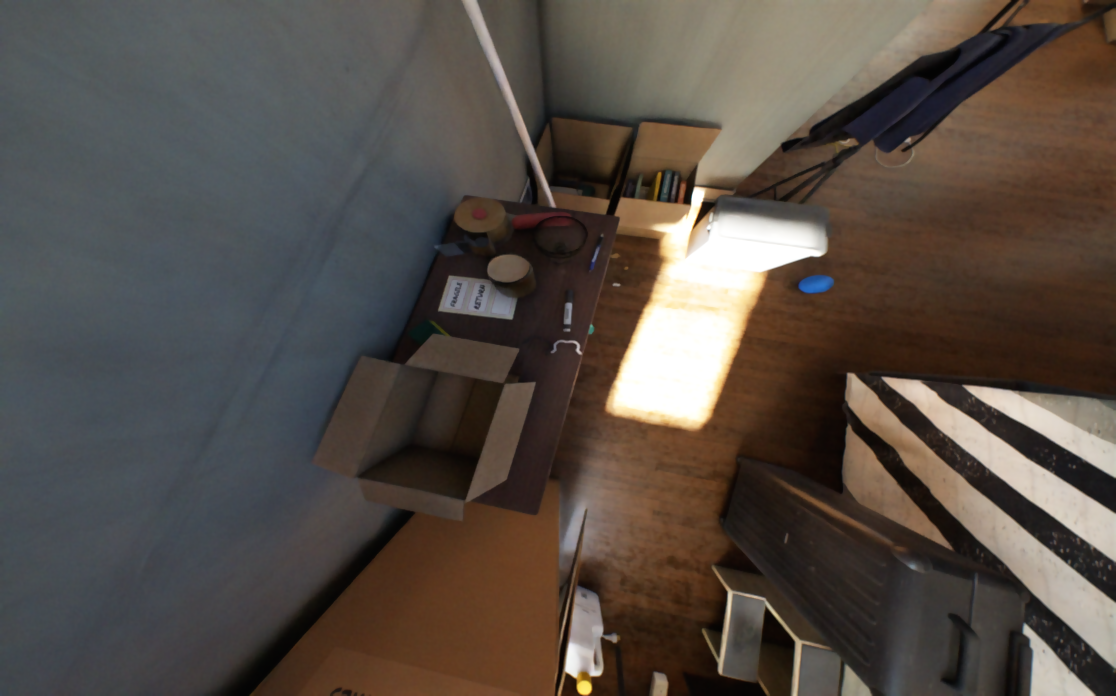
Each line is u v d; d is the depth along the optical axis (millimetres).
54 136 156
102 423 203
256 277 272
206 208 224
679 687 931
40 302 166
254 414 308
